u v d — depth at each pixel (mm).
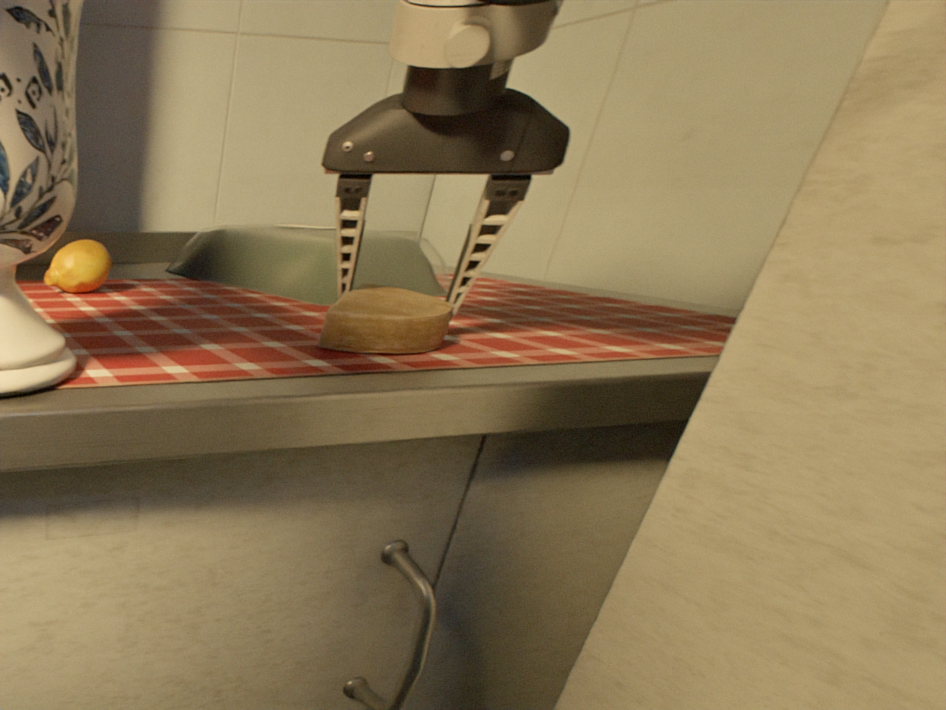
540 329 479
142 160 834
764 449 284
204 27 785
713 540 305
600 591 485
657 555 329
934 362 235
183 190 862
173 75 800
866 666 257
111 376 344
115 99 798
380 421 336
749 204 584
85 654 400
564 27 737
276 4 792
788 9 550
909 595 245
